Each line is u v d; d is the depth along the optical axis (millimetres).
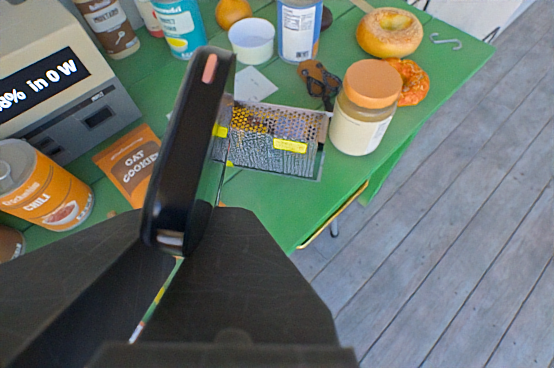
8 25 322
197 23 493
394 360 931
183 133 60
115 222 93
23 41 308
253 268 68
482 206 1175
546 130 1344
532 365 918
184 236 59
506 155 1285
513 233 1122
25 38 310
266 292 59
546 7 1774
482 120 1379
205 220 78
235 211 104
